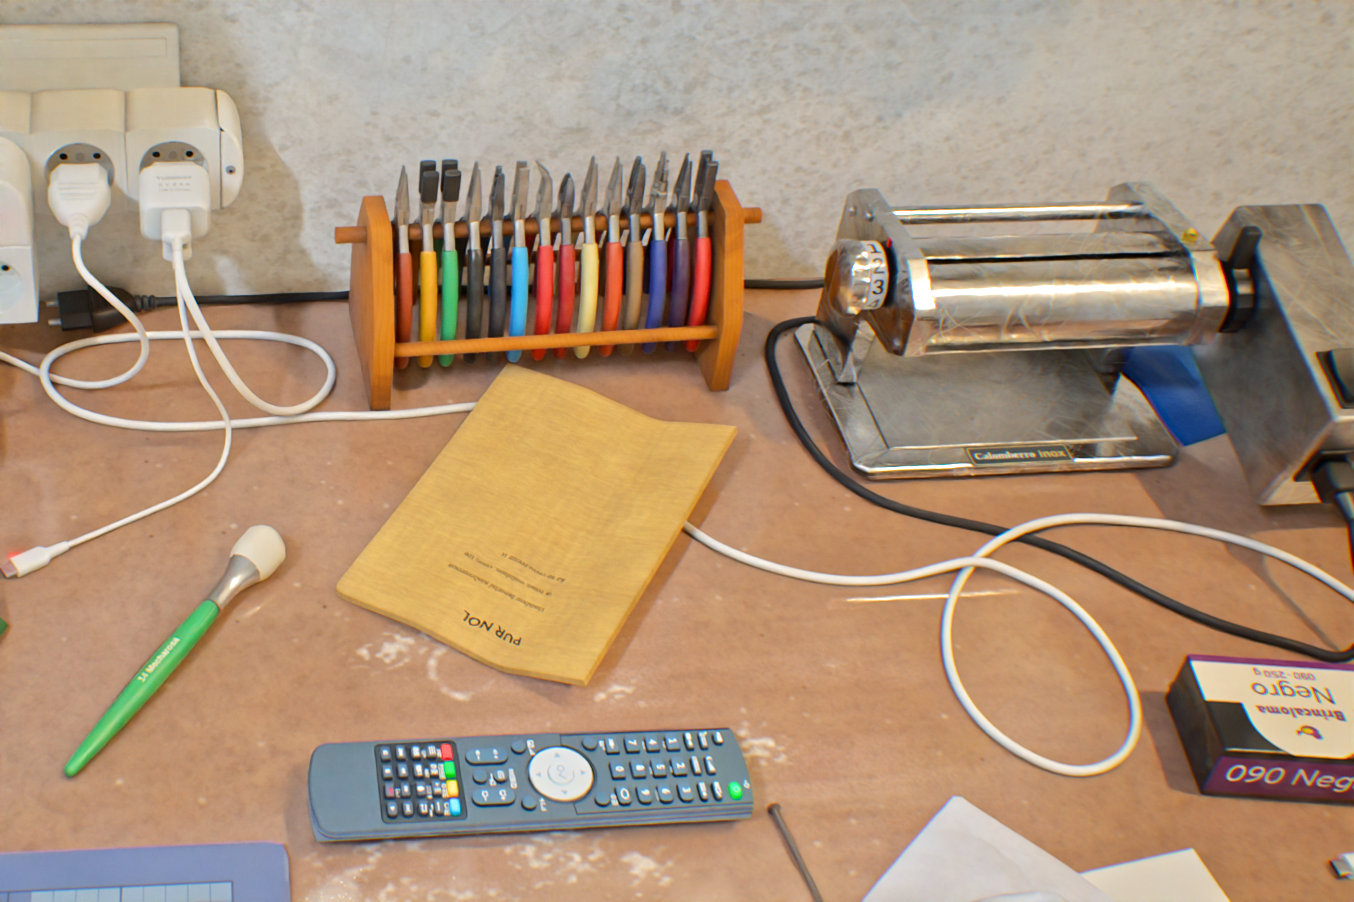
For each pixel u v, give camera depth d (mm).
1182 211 1199
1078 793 873
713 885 823
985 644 944
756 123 1113
